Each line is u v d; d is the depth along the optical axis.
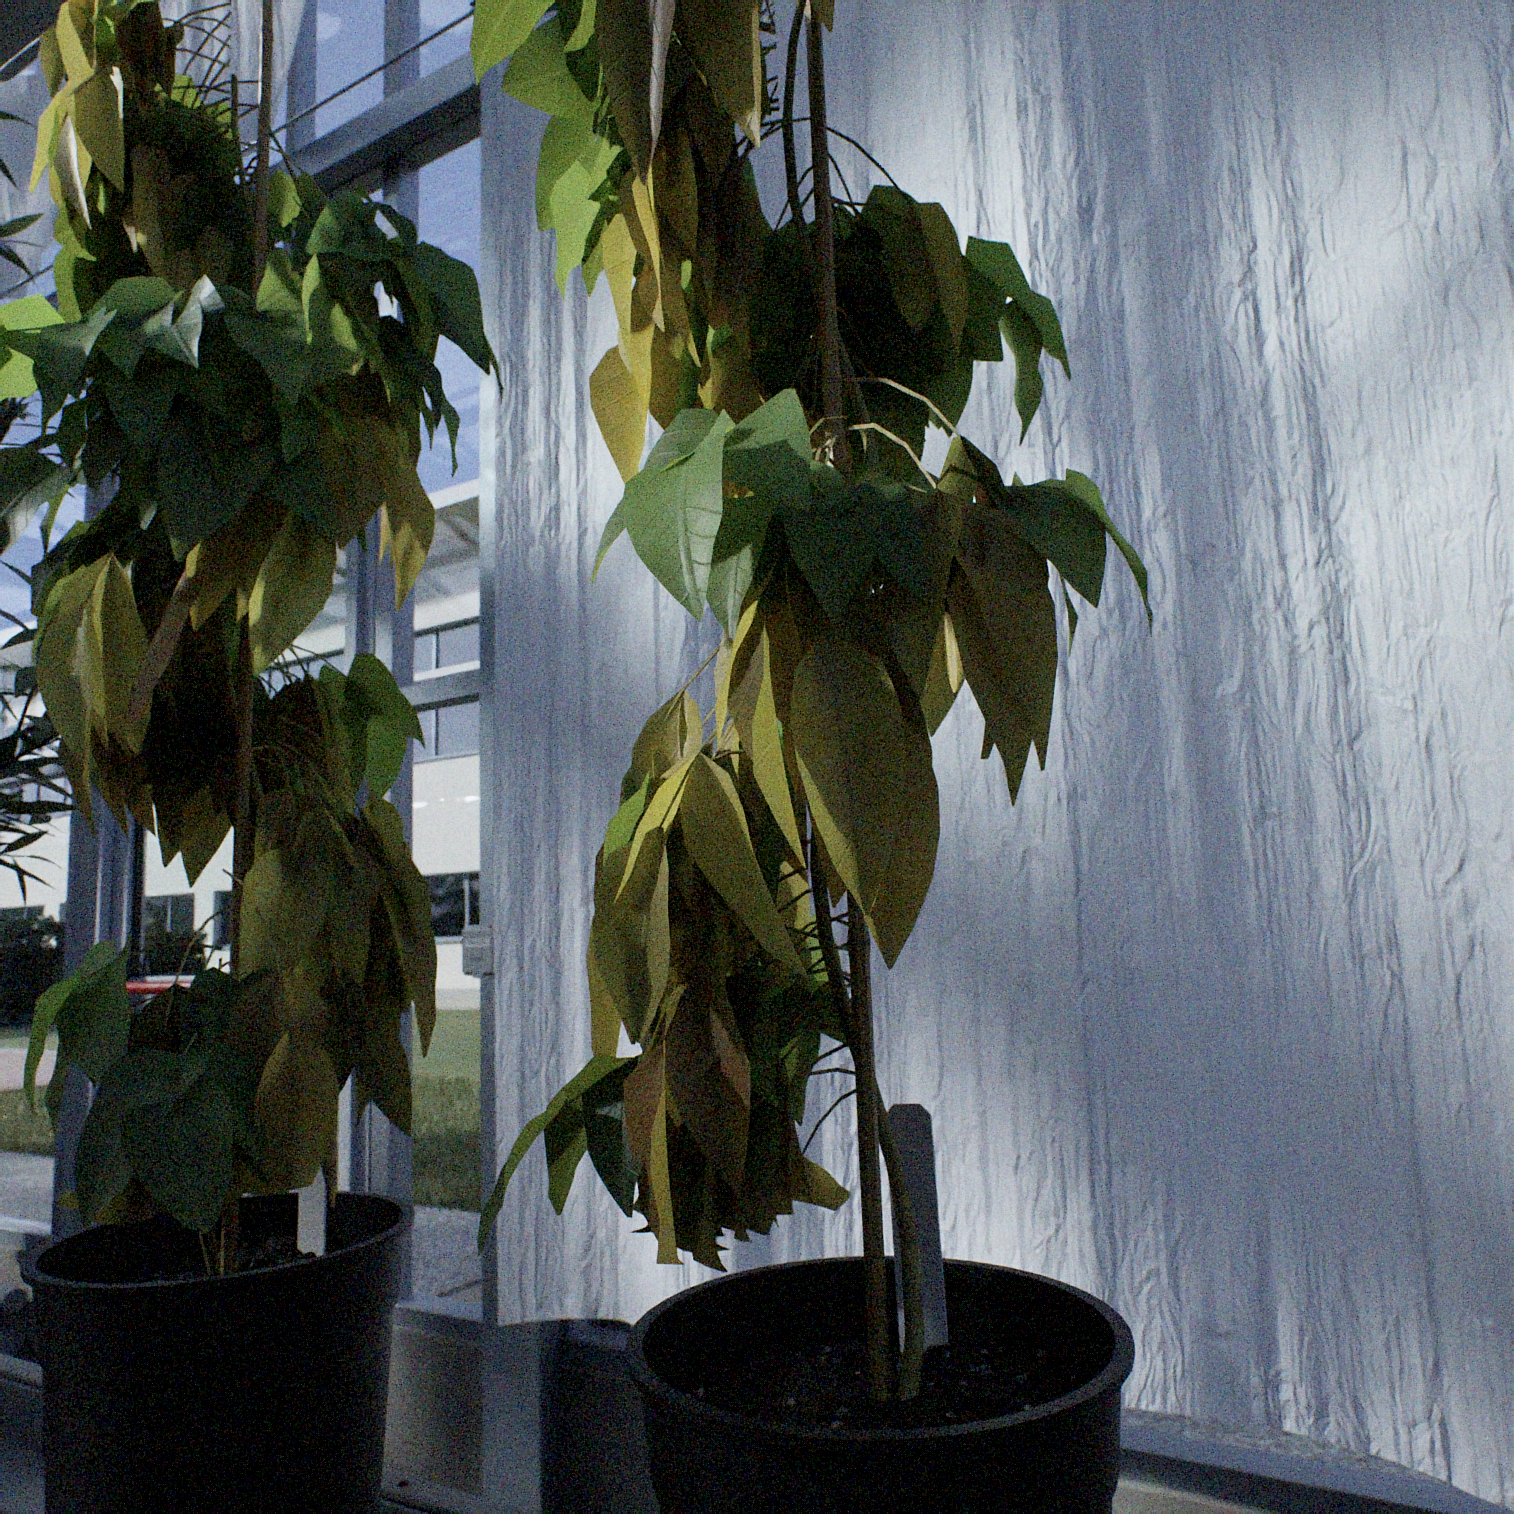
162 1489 0.434
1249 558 1.232
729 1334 0.410
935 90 1.428
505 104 1.874
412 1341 1.925
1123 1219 1.156
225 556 0.493
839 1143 1.410
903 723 0.311
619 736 1.649
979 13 1.376
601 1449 1.708
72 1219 2.551
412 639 2.176
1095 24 1.321
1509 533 1.058
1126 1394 1.133
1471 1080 1.075
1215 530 1.238
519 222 1.838
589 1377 1.731
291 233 2.420
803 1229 1.397
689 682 0.361
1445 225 1.113
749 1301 0.419
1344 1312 1.116
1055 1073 1.198
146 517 0.461
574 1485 1.727
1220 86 1.306
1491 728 1.069
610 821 0.352
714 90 0.354
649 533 0.296
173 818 0.562
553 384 1.792
